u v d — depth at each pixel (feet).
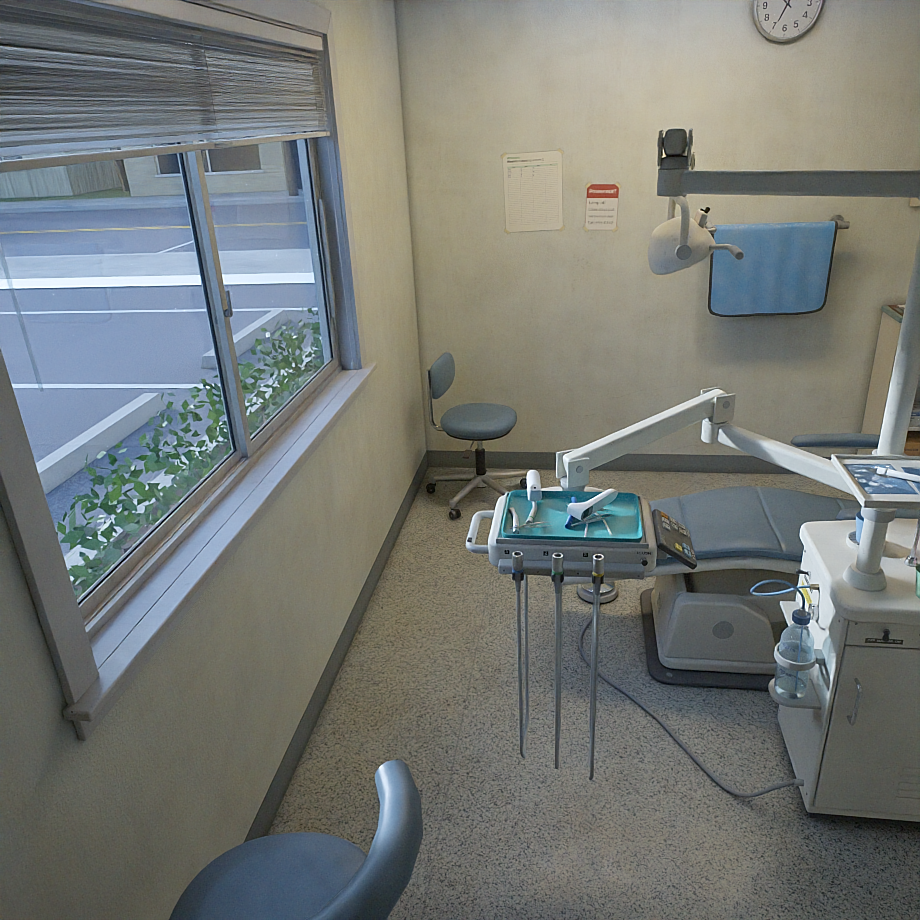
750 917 6.247
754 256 11.733
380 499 11.169
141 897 5.161
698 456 13.669
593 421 13.704
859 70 10.924
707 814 7.168
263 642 7.093
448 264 12.939
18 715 3.991
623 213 12.188
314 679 8.494
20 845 4.023
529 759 7.881
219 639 6.219
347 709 8.679
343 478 9.403
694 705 8.469
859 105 11.100
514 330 13.237
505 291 12.982
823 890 6.428
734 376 12.993
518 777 7.675
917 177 5.011
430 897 6.544
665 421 6.907
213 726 6.144
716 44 11.055
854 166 11.430
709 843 6.887
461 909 6.431
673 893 6.469
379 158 10.776
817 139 11.358
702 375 13.068
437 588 10.808
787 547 8.100
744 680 8.698
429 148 12.224
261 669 7.059
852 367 12.639
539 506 6.696
